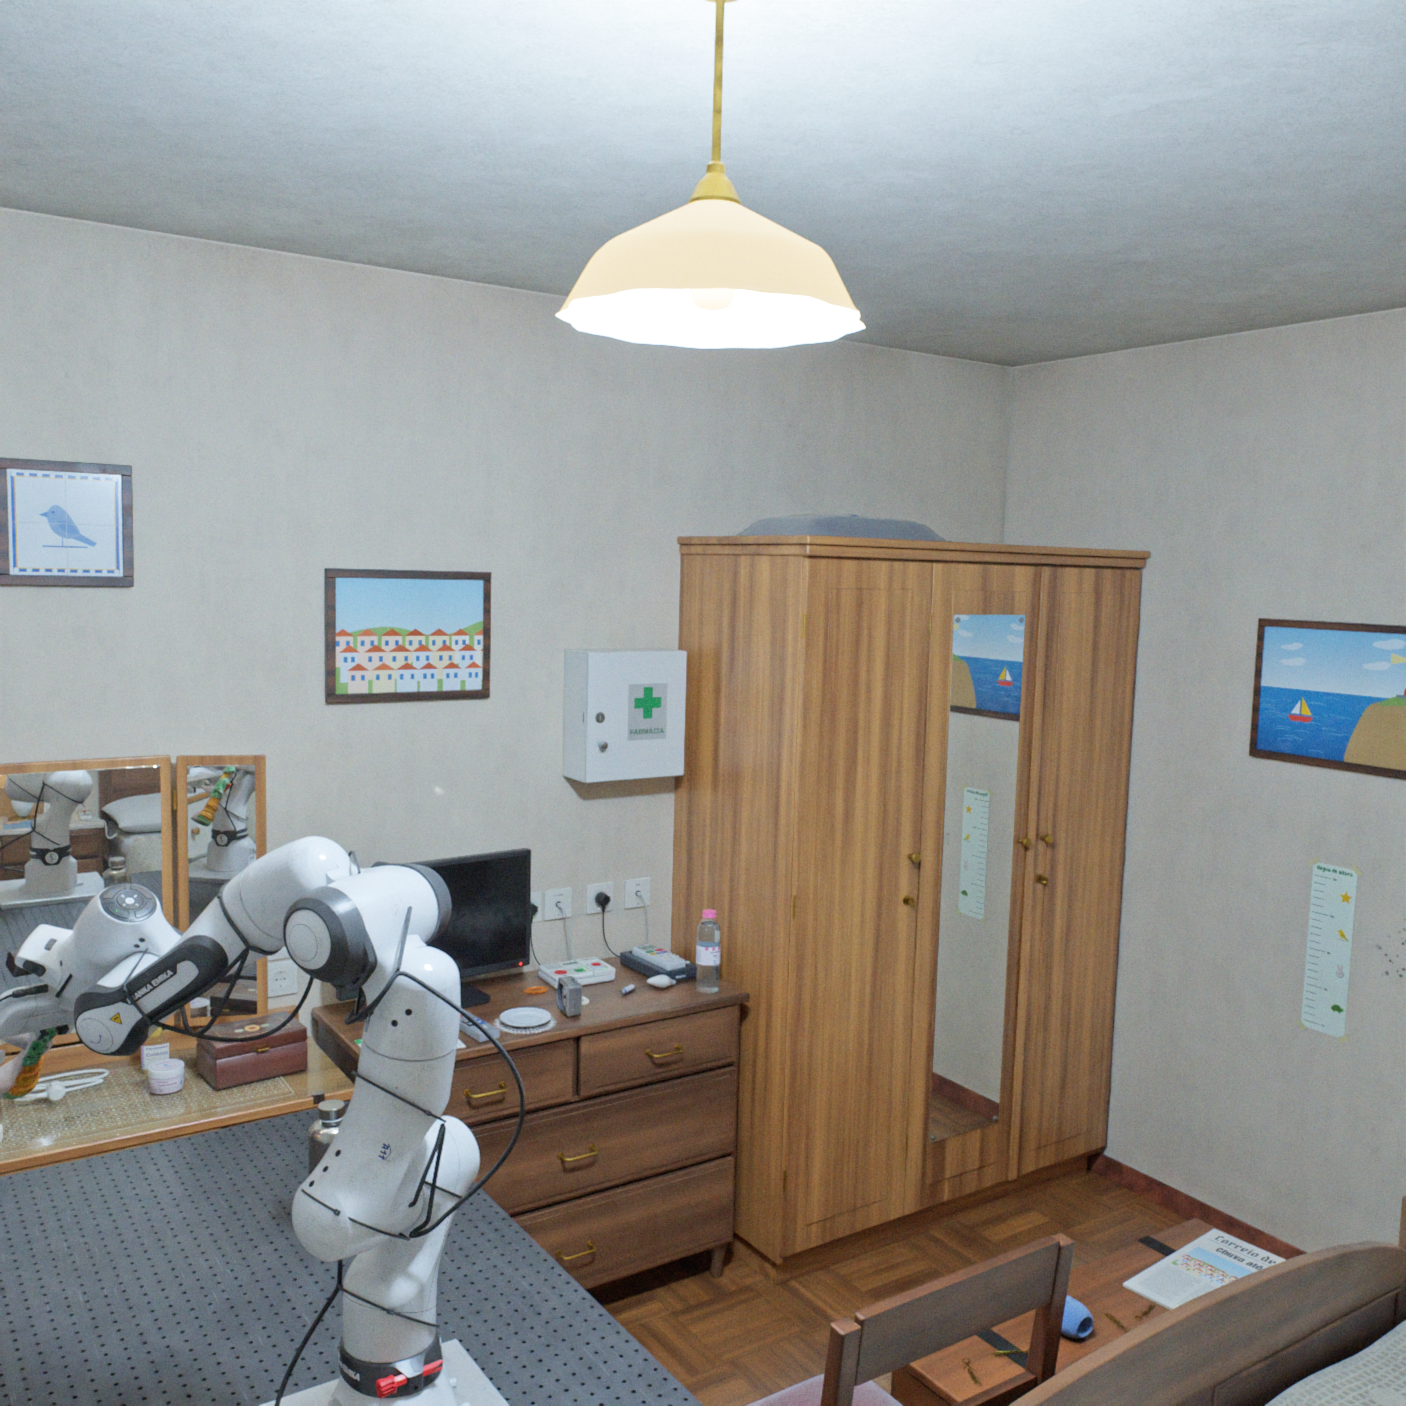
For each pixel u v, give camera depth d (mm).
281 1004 3070
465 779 3277
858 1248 3501
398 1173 1469
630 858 3579
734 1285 3345
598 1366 1771
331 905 1427
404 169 2262
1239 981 3598
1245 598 3541
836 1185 3356
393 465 3089
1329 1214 3400
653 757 3425
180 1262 2002
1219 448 3592
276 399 2922
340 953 1420
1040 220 2474
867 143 2058
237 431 2882
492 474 3233
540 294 3257
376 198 2448
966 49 1680
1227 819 3612
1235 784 3587
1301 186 2219
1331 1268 2178
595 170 2238
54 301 2655
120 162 2266
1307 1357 2163
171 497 2819
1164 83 1776
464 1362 1742
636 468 3463
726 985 3344
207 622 2887
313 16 1633
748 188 2319
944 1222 3683
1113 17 1572
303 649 3013
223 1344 1797
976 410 4143
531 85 1848
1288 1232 3500
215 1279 1958
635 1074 3122
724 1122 3291
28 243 2618
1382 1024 3264
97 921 1645
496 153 2159
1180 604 3714
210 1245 2054
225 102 1952
